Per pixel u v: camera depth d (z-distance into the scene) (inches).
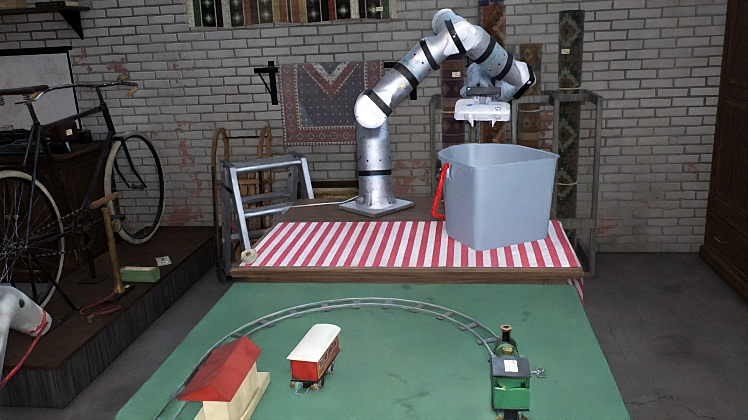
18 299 54.45
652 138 148.39
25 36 161.72
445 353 53.34
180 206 169.34
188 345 57.01
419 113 153.92
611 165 151.45
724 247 138.20
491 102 92.14
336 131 144.48
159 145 165.13
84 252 154.81
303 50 153.45
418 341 55.62
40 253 154.54
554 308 60.69
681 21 140.57
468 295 64.60
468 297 64.12
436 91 151.92
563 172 146.45
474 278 71.65
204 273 156.13
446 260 72.17
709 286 134.63
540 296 63.51
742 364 104.18
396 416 44.99
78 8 152.69
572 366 50.35
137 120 164.09
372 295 65.78
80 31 158.41
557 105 132.37
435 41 84.85
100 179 161.90
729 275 134.37
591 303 129.39
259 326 59.21
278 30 152.86
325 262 73.56
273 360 53.62
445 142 140.42
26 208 151.62
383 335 57.04
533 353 52.63
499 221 74.04
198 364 52.96
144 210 170.96
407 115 154.56
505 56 91.89
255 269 72.89
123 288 125.19
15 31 161.79
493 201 72.75
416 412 45.34
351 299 64.48
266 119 159.52
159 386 50.47
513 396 41.57
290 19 150.70
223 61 156.71
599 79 146.29
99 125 165.93
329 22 150.74
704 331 115.64
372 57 151.66
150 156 166.47
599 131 132.72
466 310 61.21
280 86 143.23
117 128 165.45
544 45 145.80
